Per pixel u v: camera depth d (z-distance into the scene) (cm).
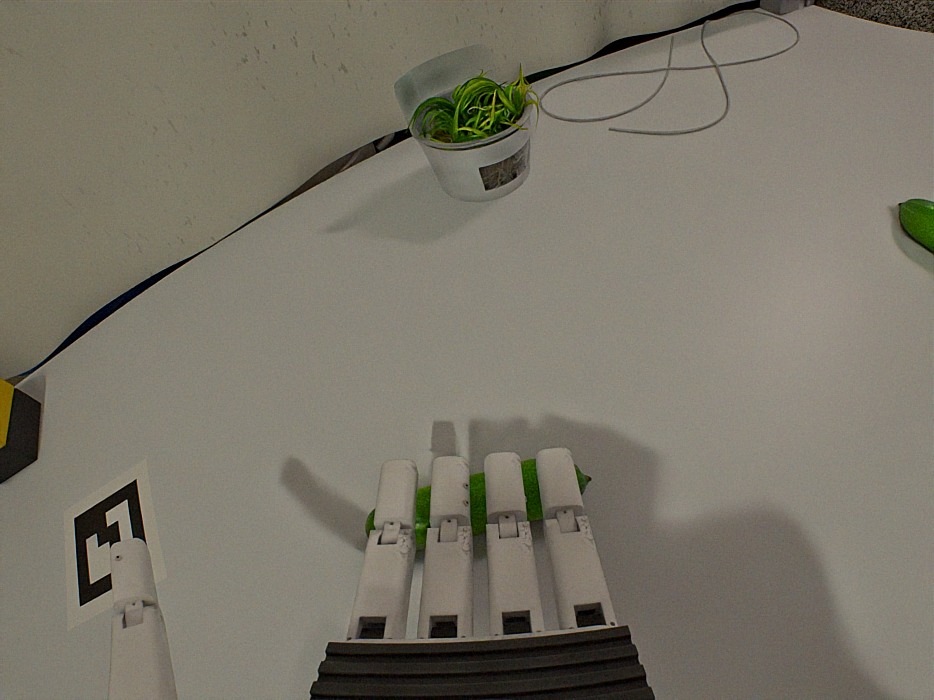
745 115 39.7
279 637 23.3
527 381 29.2
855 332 26.2
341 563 25.2
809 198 32.8
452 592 13.6
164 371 35.8
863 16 51.5
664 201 35.2
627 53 49.2
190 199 39.4
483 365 30.4
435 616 12.9
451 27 40.5
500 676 9.6
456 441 28.0
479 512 22.8
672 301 30.2
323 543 26.0
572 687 8.9
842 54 44.0
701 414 25.8
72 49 26.6
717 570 21.2
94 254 38.8
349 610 23.7
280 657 22.7
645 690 8.4
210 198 40.5
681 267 31.5
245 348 35.2
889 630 17.4
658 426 26.0
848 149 35.1
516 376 29.5
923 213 26.9
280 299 37.3
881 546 19.4
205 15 30.3
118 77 29.4
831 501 21.4
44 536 29.3
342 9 36.3
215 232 42.9
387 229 39.1
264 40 35.0
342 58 39.8
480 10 41.1
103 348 39.3
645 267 32.1
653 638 20.2
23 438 33.1
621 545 23.0
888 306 26.5
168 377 35.4
